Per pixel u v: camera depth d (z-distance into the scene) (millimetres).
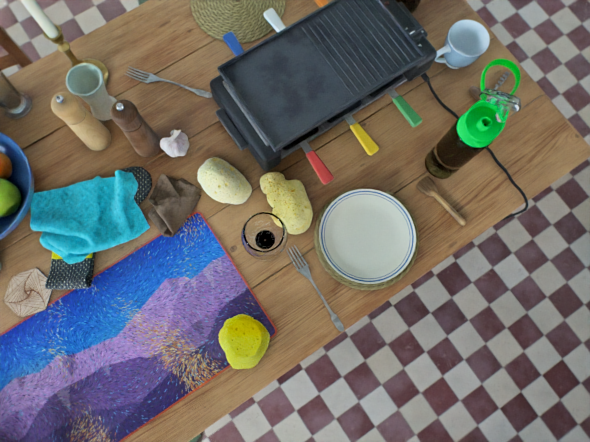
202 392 848
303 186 916
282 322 880
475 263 1682
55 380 844
